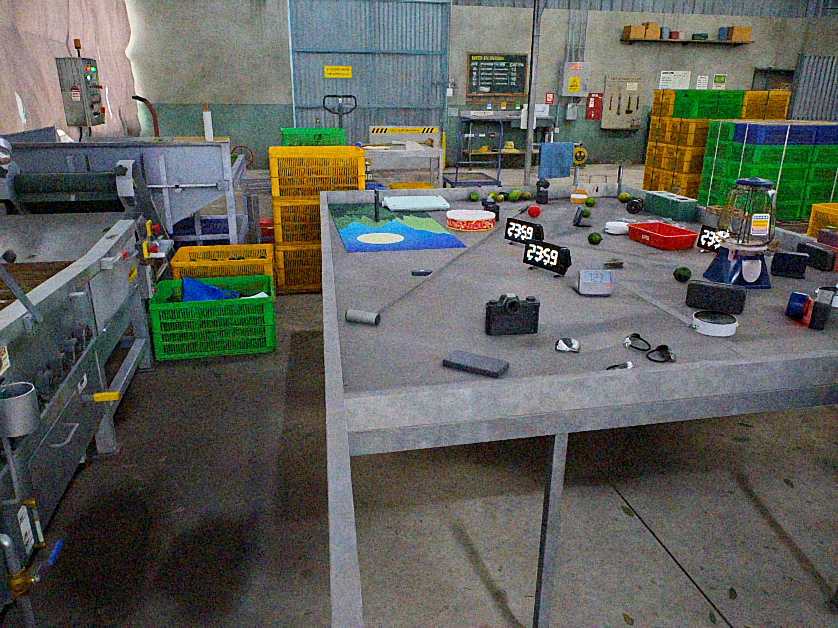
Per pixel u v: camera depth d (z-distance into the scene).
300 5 9.843
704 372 1.331
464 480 2.265
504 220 3.128
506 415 1.263
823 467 2.364
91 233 3.023
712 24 11.365
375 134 10.361
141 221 3.170
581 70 10.957
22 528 1.584
